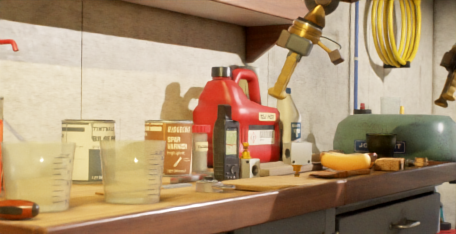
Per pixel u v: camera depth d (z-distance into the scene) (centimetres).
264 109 206.7
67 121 149.4
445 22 389.5
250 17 212.6
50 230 80.4
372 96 323.3
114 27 182.6
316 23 153.4
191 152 172.1
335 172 170.3
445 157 237.9
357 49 299.4
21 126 158.3
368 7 318.2
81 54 173.4
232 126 153.2
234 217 111.5
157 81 197.1
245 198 114.2
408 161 212.3
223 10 199.2
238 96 198.8
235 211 111.8
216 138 151.6
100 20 178.4
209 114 198.5
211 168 197.1
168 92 201.2
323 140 282.7
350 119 252.0
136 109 190.1
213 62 219.3
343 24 296.7
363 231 165.2
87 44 174.8
